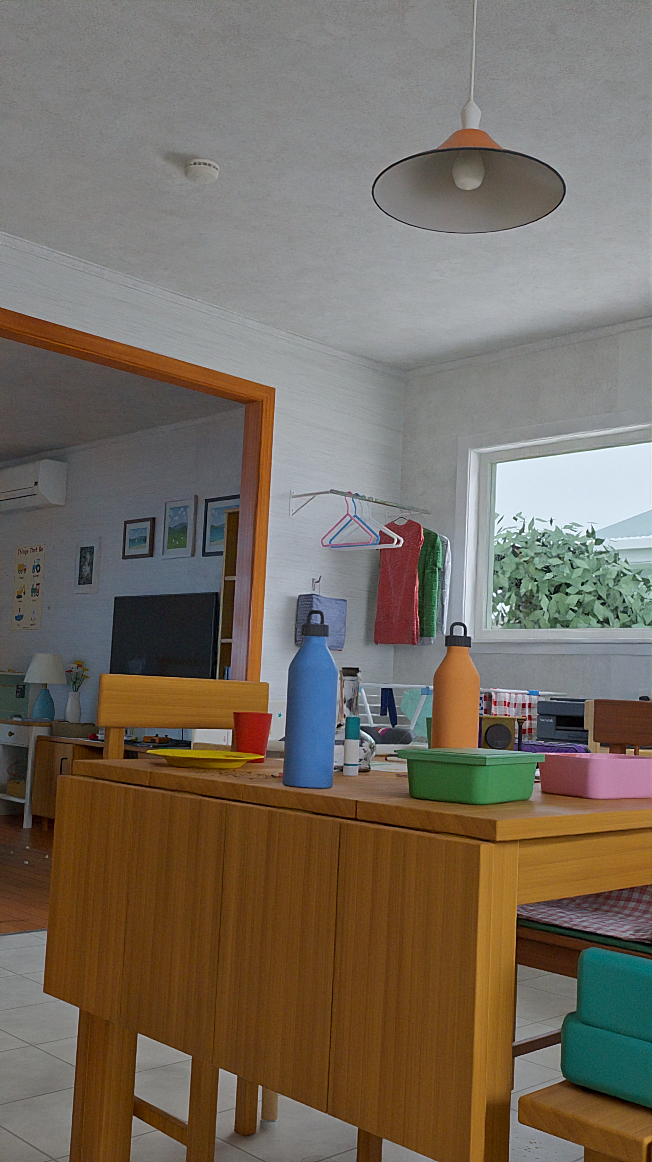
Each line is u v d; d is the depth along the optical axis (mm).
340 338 4988
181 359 4539
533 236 3796
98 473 7351
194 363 4585
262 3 2577
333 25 2649
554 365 4855
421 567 5033
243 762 1917
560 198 2027
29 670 7133
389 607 5045
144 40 2748
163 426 6833
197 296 4538
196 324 4599
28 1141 2183
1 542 8185
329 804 1491
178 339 4532
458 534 5126
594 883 1517
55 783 6495
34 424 6971
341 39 2704
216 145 3264
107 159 3384
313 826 1469
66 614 7458
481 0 2527
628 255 3917
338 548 4955
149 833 1718
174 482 6743
